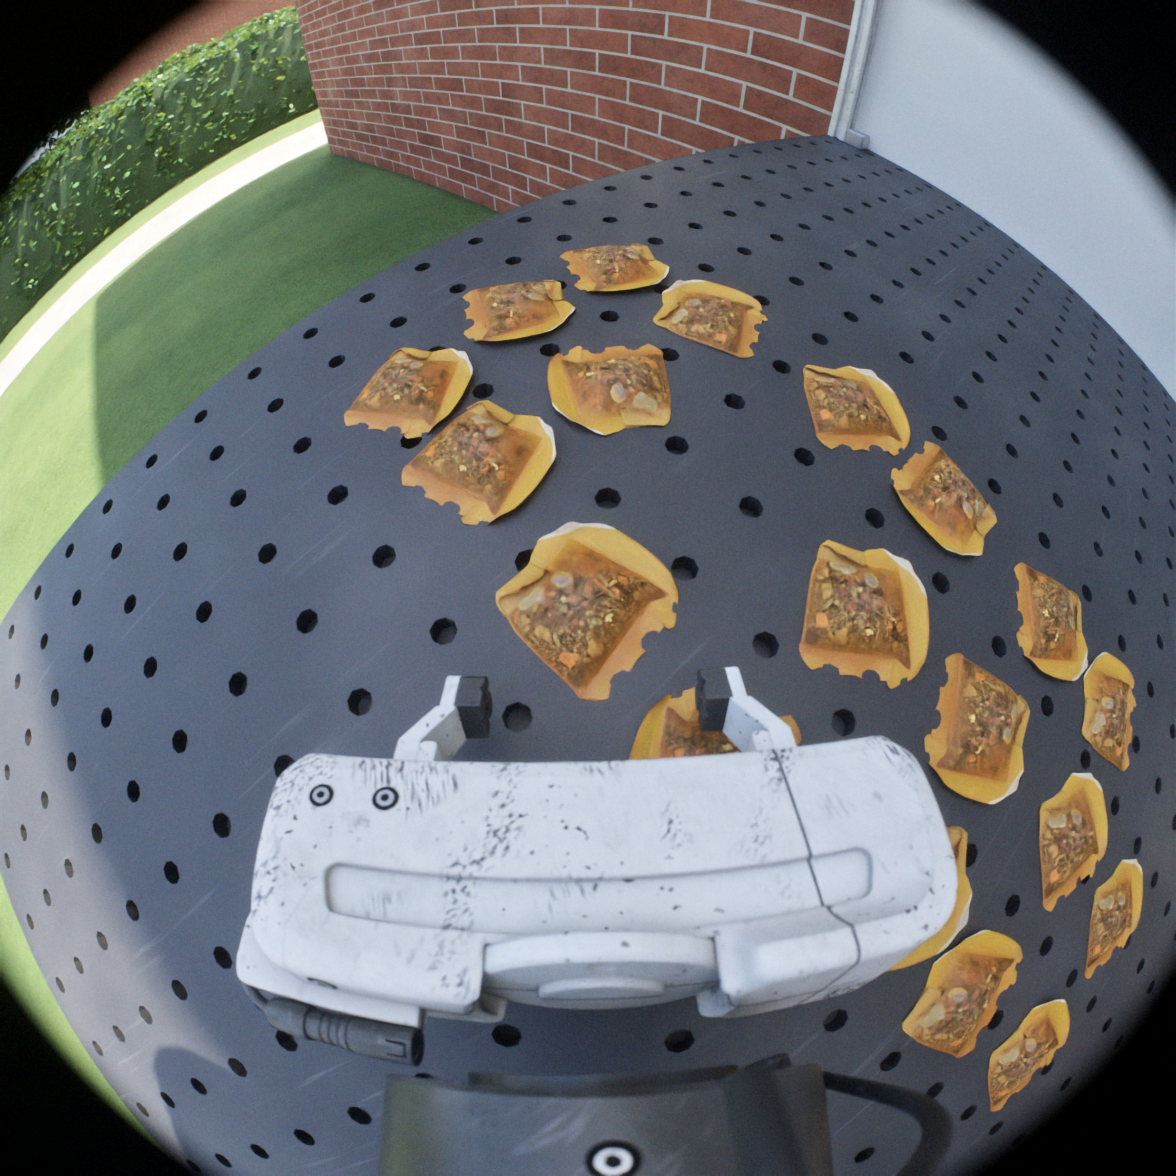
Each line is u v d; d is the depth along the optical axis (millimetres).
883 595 233
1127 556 254
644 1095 54
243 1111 125
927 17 251
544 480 268
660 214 382
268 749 213
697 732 214
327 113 1894
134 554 254
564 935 96
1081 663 222
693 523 258
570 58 901
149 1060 125
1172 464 303
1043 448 289
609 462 272
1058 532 260
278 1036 155
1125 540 260
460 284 340
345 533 257
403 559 251
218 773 206
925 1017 154
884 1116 130
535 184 1428
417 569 248
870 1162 115
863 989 167
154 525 262
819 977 91
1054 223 379
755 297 336
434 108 1399
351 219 1742
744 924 106
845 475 271
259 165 2360
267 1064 144
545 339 310
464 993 94
